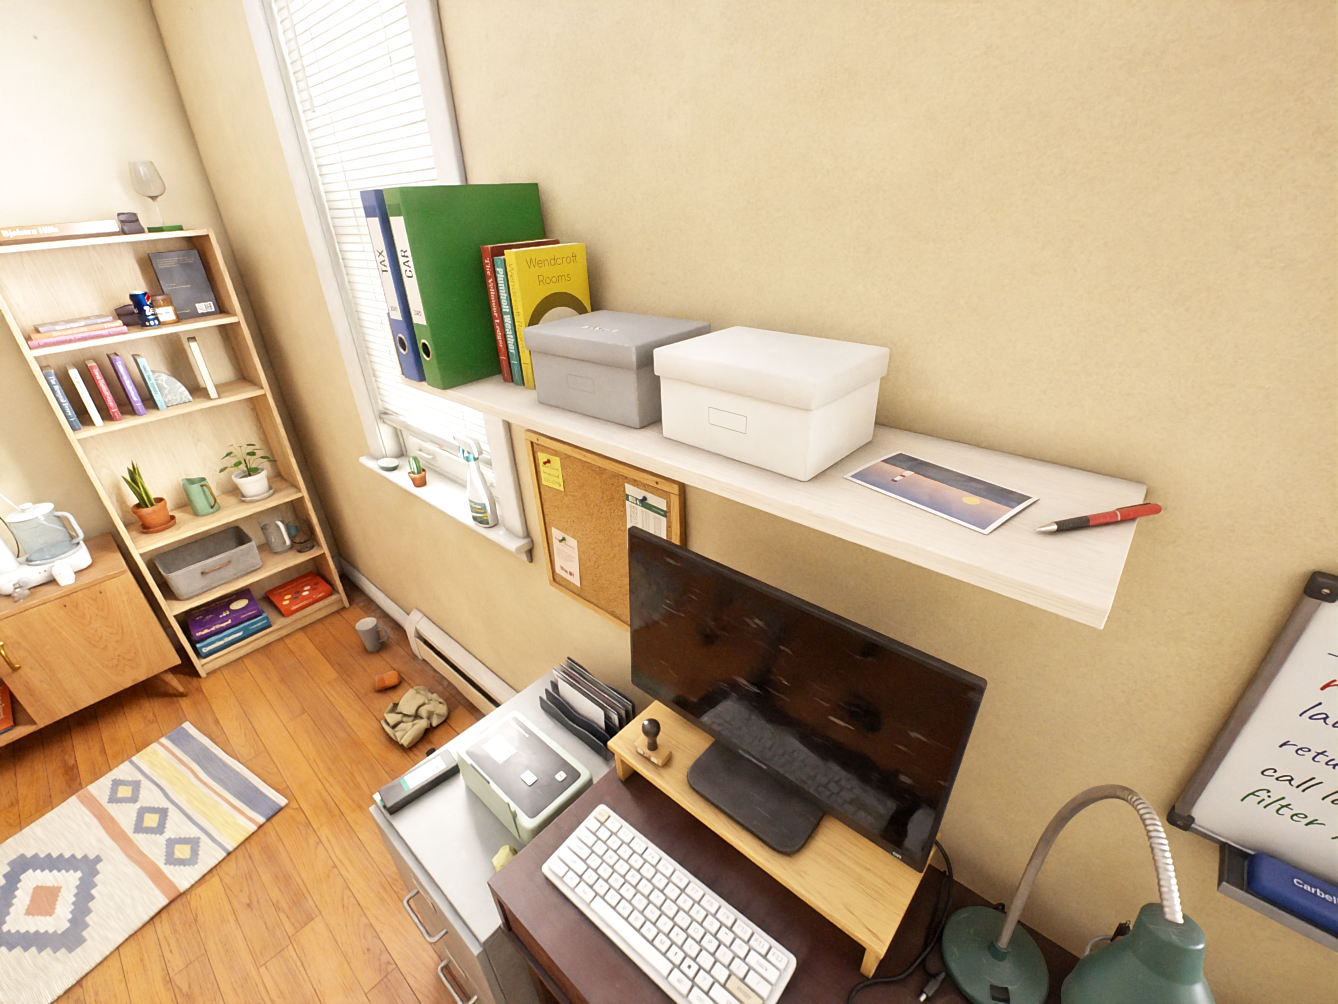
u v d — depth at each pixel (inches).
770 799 33.09
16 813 71.26
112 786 74.36
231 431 95.40
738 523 37.86
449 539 72.92
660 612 33.51
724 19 26.08
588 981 28.88
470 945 36.85
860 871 29.76
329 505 107.19
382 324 64.45
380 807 44.95
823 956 29.46
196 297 82.97
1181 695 24.04
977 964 28.00
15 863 65.14
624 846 34.16
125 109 75.86
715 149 28.90
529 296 33.84
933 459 24.75
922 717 23.87
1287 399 18.54
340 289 66.50
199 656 92.79
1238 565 21.09
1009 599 27.60
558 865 33.47
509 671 76.50
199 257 81.83
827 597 35.19
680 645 33.23
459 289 35.65
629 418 29.25
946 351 25.29
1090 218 20.25
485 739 46.18
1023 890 25.95
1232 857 24.16
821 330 28.87
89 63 72.01
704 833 35.63
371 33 45.61
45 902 61.23
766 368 22.61
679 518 40.57
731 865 33.83
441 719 82.73
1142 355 20.73
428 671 92.44
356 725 83.11
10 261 71.18
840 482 23.14
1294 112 16.10
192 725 83.78
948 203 23.05
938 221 23.54
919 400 26.92
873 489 22.51
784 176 27.10
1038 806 30.76
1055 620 26.49
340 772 76.12
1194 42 16.90
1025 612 27.31
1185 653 23.37
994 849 33.86
